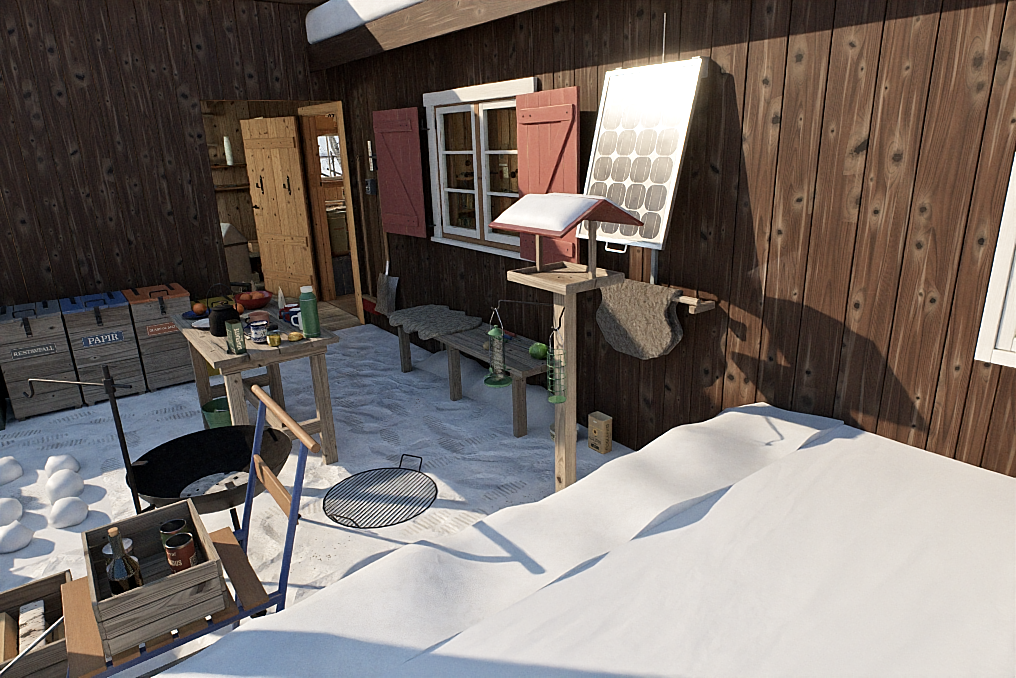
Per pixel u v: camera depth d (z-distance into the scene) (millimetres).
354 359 5134
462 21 3451
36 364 4122
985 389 2085
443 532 2827
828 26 2247
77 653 1639
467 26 3424
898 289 2245
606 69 3111
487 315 4432
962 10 1930
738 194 2668
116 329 4347
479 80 3955
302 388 4558
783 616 1518
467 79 4059
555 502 2042
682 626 1501
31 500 3200
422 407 4159
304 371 4894
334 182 8667
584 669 1391
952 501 1955
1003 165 1925
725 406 2944
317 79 5346
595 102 3212
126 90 4582
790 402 2669
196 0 4713
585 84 3242
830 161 2335
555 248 3415
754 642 1445
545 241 3487
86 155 4527
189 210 4996
